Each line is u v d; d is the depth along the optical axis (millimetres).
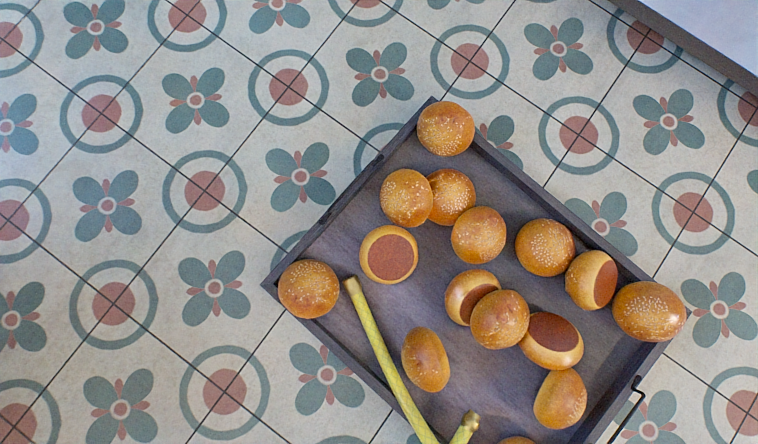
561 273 551
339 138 588
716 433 536
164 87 595
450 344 536
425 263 551
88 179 574
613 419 537
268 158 582
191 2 615
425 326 539
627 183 583
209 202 572
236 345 545
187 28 609
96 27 608
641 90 604
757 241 574
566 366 472
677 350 551
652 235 573
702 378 546
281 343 546
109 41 605
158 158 580
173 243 563
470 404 525
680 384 545
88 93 593
